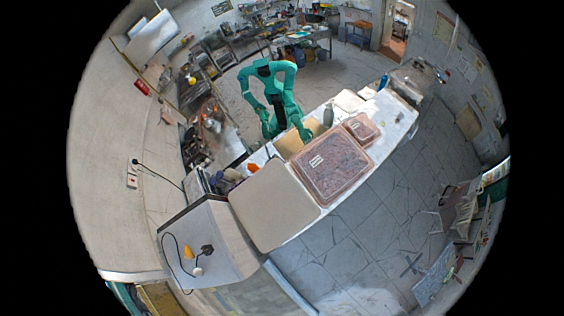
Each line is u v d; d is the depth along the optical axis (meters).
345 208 1.679
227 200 0.628
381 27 2.028
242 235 0.546
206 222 0.452
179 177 1.093
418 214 1.354
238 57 3.387
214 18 2.213
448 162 1.423
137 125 0.744
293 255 1.569
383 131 0.755
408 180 1.585
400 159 1.727
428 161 1.575
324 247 1.540
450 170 1.361
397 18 2.450
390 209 1.520
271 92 1.290
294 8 3.049
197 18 1.888
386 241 1.365
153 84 1.240
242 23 2.857
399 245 1.278
